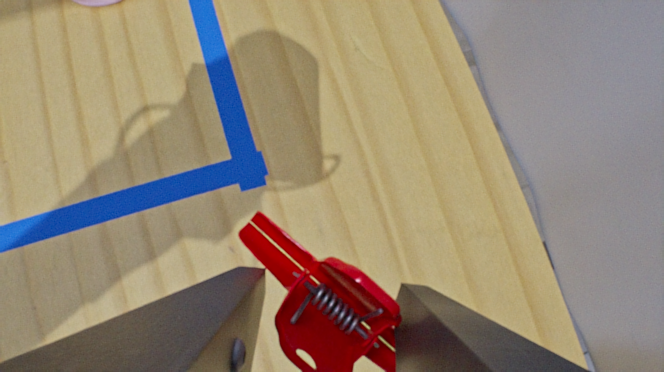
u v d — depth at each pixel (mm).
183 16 361
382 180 348
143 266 309
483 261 342
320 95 359
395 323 99
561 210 328
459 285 335
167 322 58
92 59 341
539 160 342
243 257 320
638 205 257
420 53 381
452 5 389
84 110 330
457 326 73
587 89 273
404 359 98
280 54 363
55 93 331
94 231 310
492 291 337
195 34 358
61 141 322
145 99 339
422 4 395
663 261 245
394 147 356
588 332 328
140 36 351
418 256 337
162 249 313
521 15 314
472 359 59
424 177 353
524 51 319
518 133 354
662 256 245
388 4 390
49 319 291
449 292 333
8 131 318
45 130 322
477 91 380
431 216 346
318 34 373
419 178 352
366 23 382
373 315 103
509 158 2139
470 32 383
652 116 235
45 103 328
